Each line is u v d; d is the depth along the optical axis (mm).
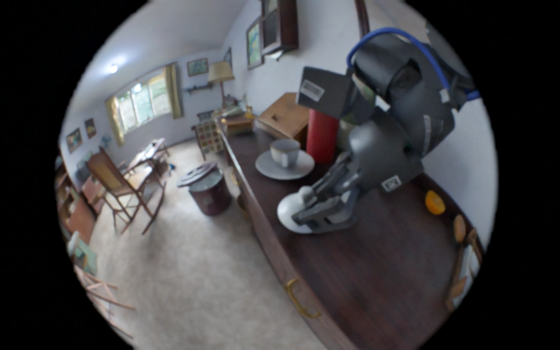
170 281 665
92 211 761
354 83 54
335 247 172
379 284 113
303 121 377
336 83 54
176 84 1950
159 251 855
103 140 1236
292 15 320
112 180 657
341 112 62
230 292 699
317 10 232
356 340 56
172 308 481
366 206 227
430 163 215
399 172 75
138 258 721
